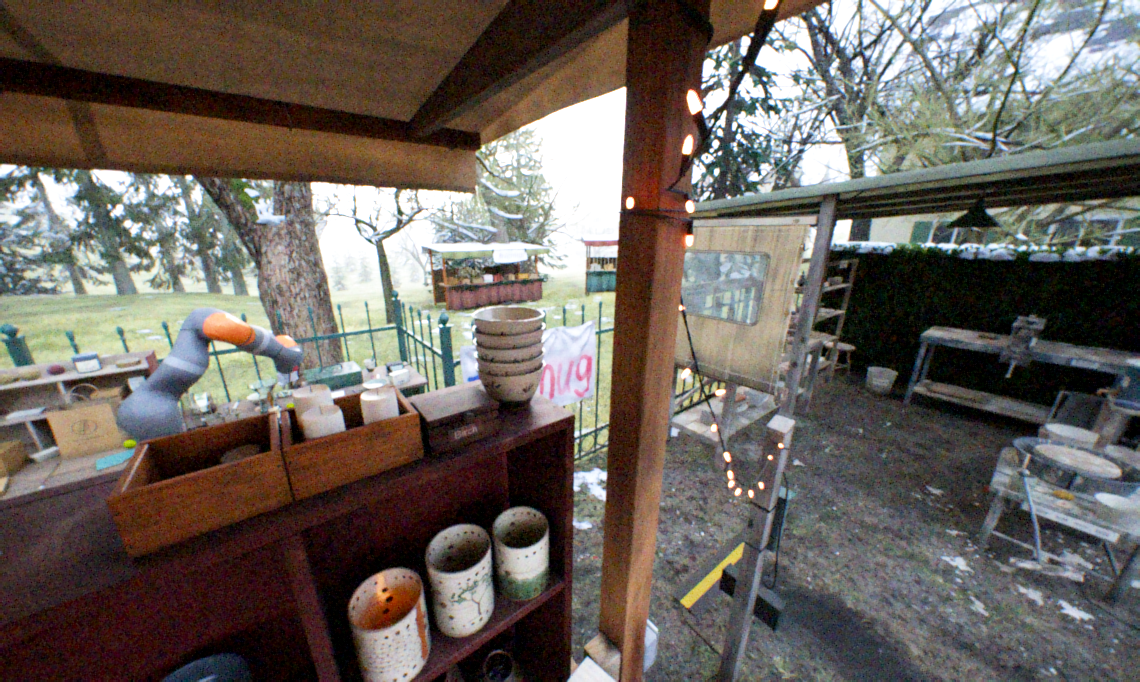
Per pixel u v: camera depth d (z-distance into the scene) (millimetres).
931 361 4427
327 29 579
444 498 762
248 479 379
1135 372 2321
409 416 466
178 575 341
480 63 636
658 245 461
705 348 3308
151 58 608
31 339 6921
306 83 731
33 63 607
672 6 387
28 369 1768
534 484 729
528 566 640
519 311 650
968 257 4002
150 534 343
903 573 2111
